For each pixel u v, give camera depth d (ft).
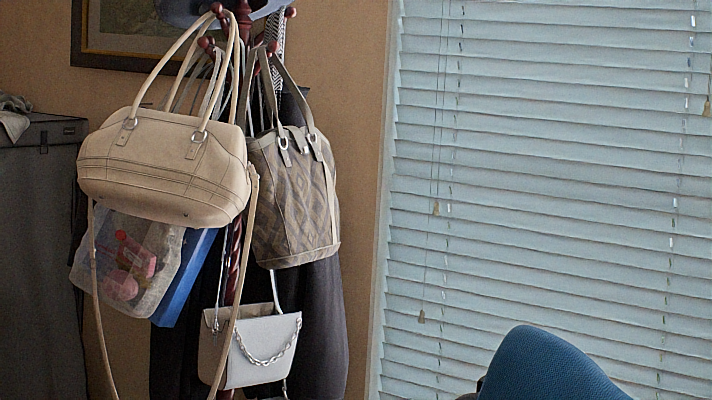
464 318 9.613
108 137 8.048
